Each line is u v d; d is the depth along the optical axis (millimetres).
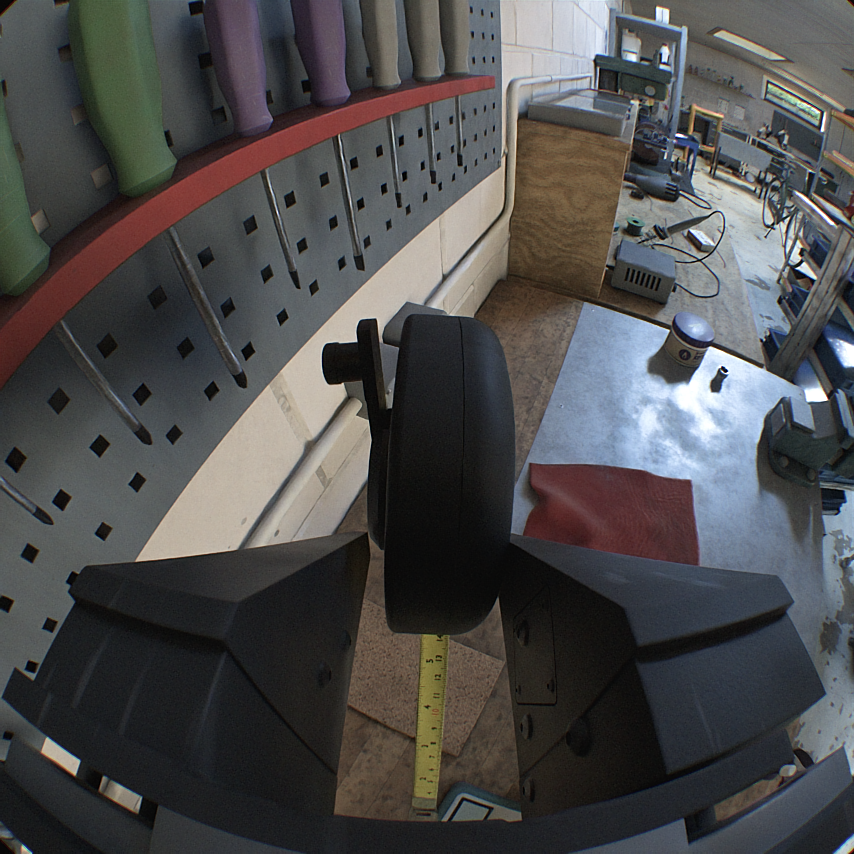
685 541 460
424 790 138
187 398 217
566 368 657
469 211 566
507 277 874
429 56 217
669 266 749
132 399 178
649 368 650
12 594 111
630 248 792
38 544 131
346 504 525
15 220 61
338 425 415
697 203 1234
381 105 180
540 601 69
